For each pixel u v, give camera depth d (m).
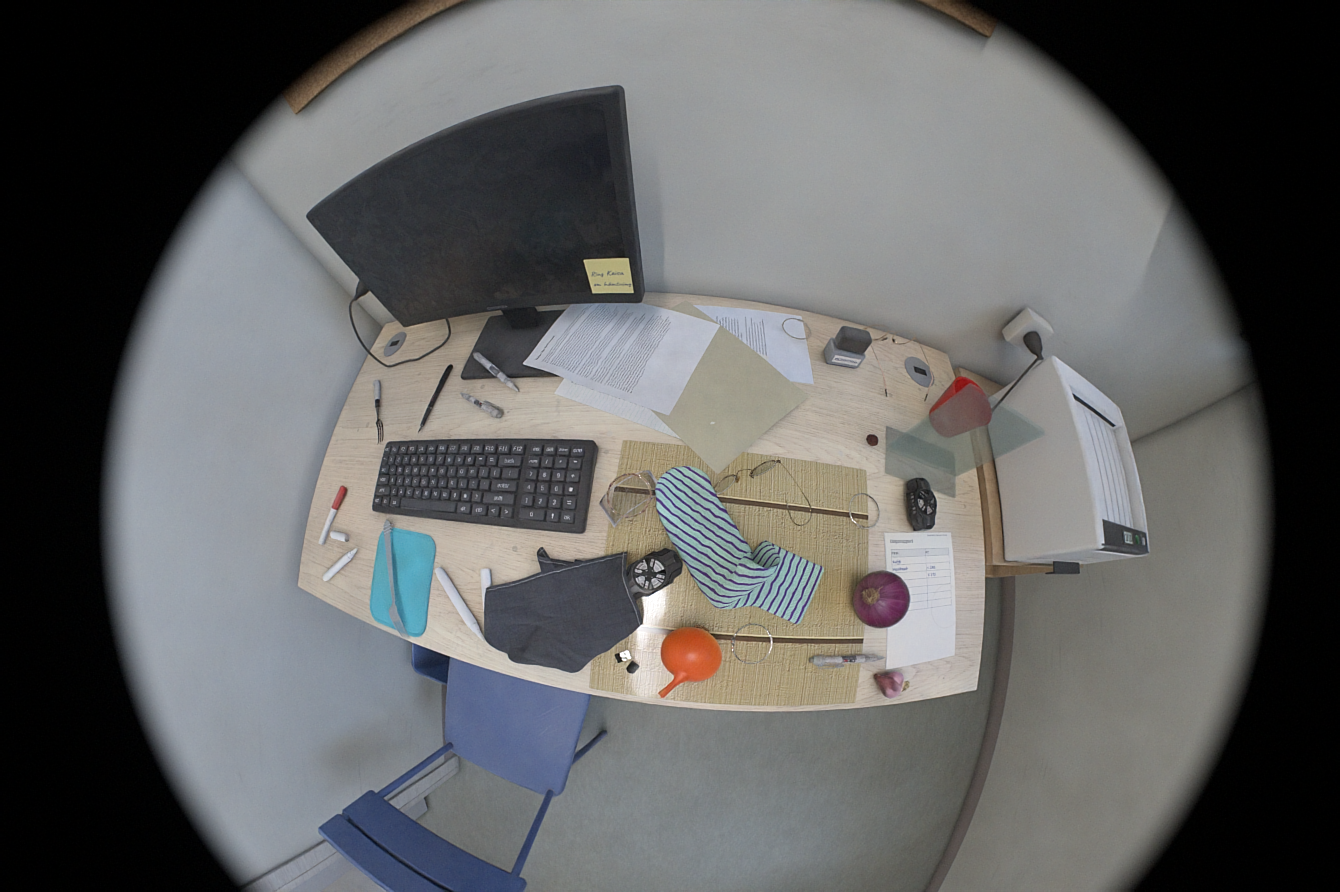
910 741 0.978
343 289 0.382
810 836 0.883
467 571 0.410
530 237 0.279
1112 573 0.535
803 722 1.014
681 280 0.500
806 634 0.400
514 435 0.458
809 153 0.236
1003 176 0.149
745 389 0.477
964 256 0.304
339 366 0.452
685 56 0.125
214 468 0.183
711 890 0.810
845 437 0.466
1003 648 1.028
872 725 1.003
